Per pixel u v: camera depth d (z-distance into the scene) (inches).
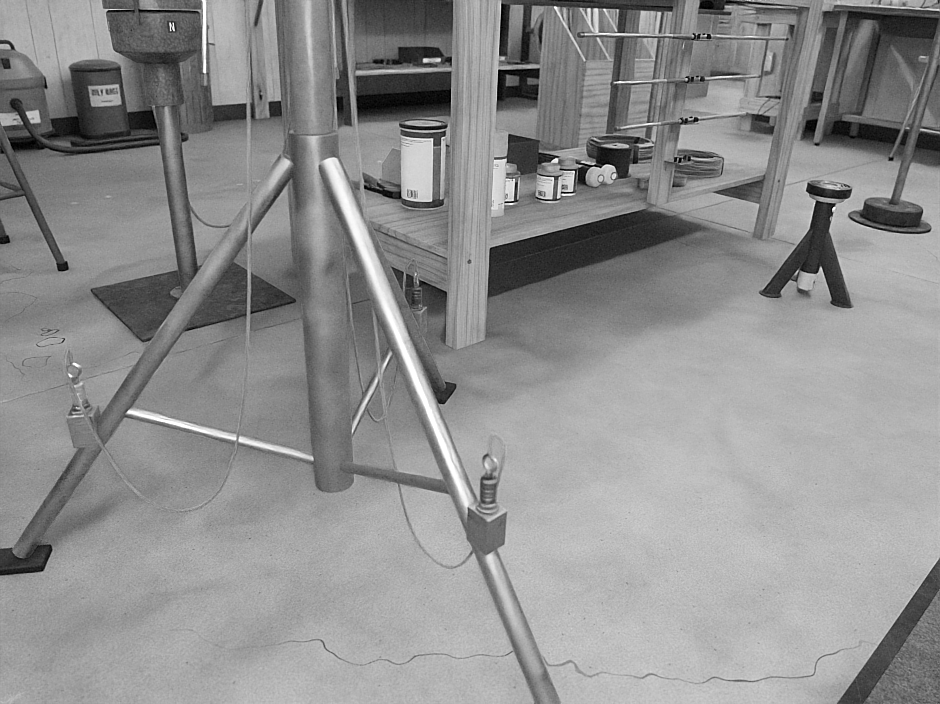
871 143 176.37
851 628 34.75
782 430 51.46
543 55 140.62
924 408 55.08
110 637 32.65
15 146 135.12
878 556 39.56
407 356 29.24
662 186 74.28
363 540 39.47
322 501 42.39
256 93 169.61
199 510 41.16
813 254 74.64
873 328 69.16
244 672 31.33
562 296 73.61
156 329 62.07
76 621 33.38
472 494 29.13
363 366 58.10
